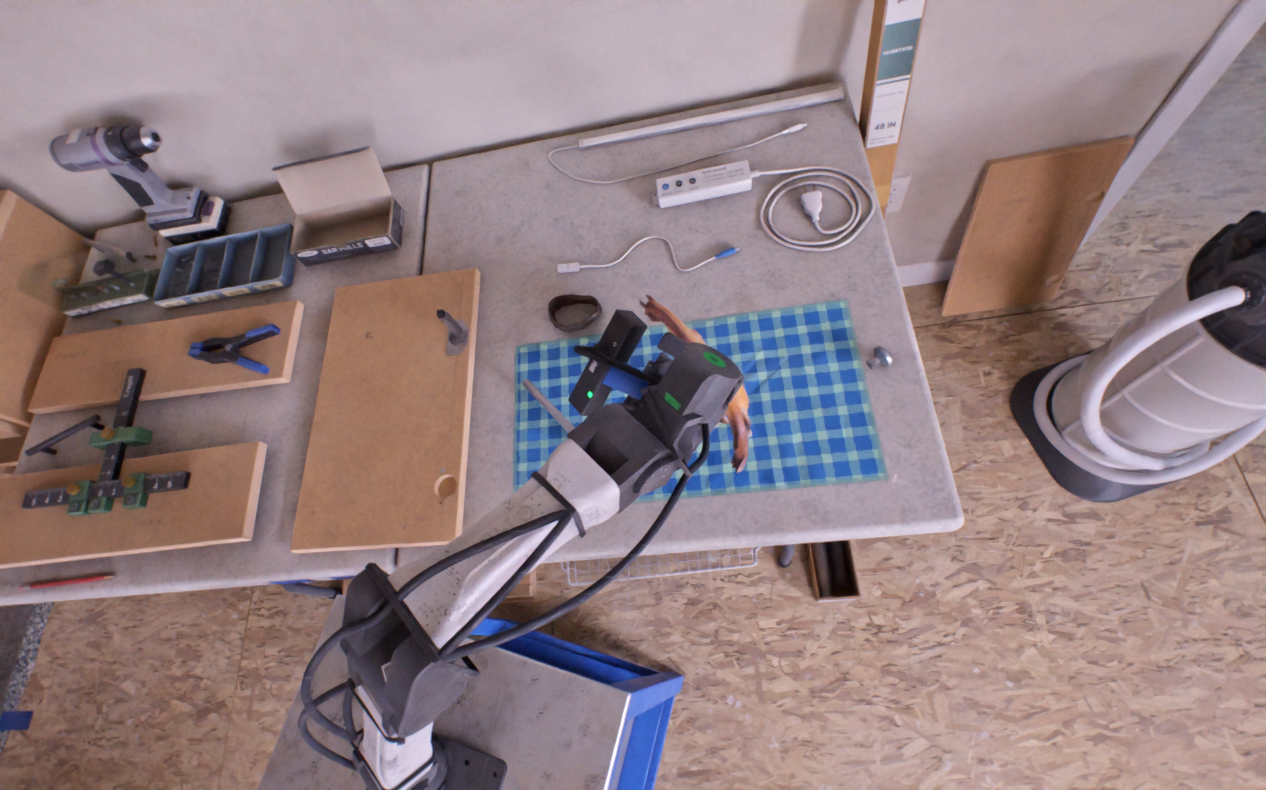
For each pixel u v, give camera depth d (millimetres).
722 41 993
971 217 1366
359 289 1059
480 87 1051
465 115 1103
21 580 1001
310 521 910
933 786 1250
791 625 1414
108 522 961
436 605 445
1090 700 1250
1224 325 918
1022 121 1173
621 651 1469
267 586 1725
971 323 1591
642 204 1026
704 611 1464
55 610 1840
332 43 966
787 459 817
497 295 1017
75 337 1160
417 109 1087
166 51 966
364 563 888
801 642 1397
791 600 1434
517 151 1130
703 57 1018
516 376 951
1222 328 923
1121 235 1596
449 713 797
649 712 1271
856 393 831
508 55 999
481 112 1099
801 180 978
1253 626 1240
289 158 1177
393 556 889
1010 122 1174
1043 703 1264
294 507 946
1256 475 1336
